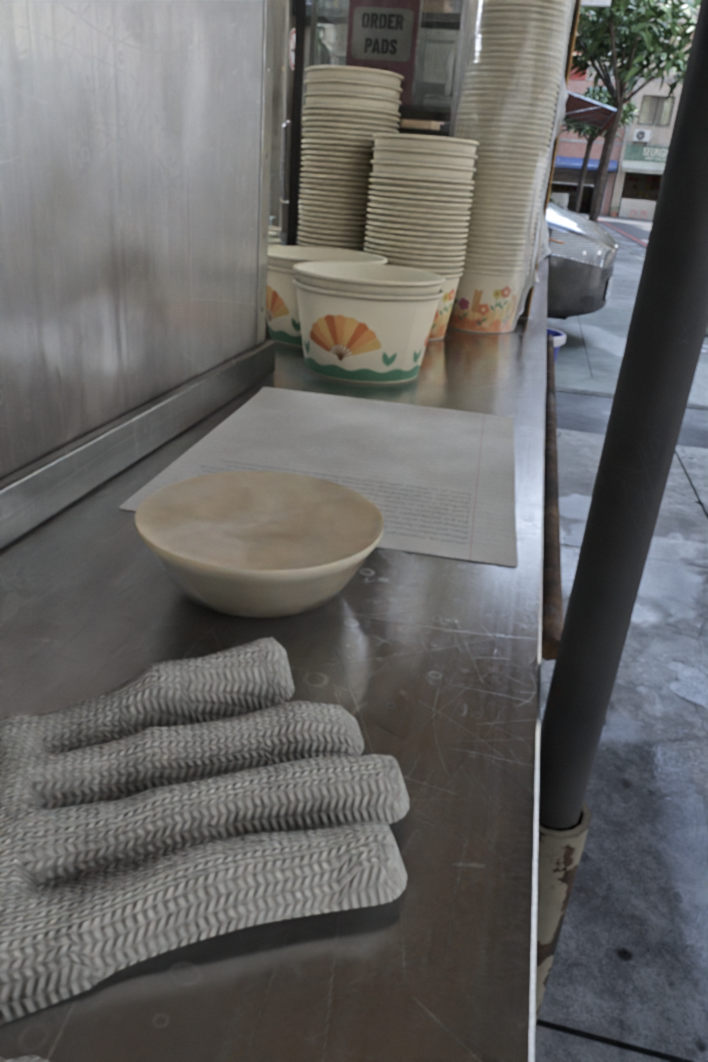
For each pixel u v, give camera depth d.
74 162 0.388
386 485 0.483
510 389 0.742
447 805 0.239
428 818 0.233
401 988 0.183
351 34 1.090
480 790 0.246
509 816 0.236
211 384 0.585
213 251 0.572
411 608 0.347
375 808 0.222
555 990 1.018
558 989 1.020
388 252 0.894
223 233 0.584
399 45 1.083
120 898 0.181
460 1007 0.180
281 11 3.111
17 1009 0.170
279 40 3.153
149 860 0.199
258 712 0.244
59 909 0.178
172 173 0.491
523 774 0.254
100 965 0.178
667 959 1.072
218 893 0.187
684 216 0.239
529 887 0.213
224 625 0.323
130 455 0.477
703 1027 0.987
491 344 0.948
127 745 0.223
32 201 0.362
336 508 0.353
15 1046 0.165
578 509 2.583
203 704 0.255
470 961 0.191
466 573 0.383
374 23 1.078
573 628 0.306
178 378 0.548
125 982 0.180
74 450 0.415
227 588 0.300
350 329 0.694
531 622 0.344
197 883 0.185
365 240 0.986
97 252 0.422
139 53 0.431
